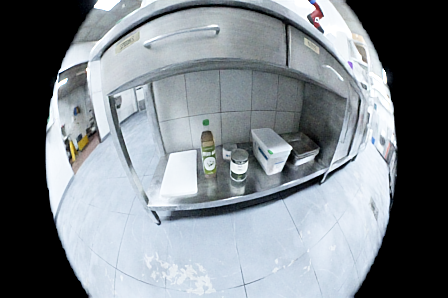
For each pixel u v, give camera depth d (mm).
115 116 295
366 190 438
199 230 604
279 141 632
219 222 644
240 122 911
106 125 2074
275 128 983
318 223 508
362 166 739
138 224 579
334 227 427
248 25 217
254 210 691
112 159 1211
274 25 214
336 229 407
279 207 680
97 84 1383
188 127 863
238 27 220
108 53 151
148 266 387
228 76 733
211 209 717
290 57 268
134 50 190
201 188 604
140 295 232
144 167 1062
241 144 935
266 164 633
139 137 1712
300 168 668
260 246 507
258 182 616
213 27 187
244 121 912
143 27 164
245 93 807
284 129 1002
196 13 185
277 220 611
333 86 316
